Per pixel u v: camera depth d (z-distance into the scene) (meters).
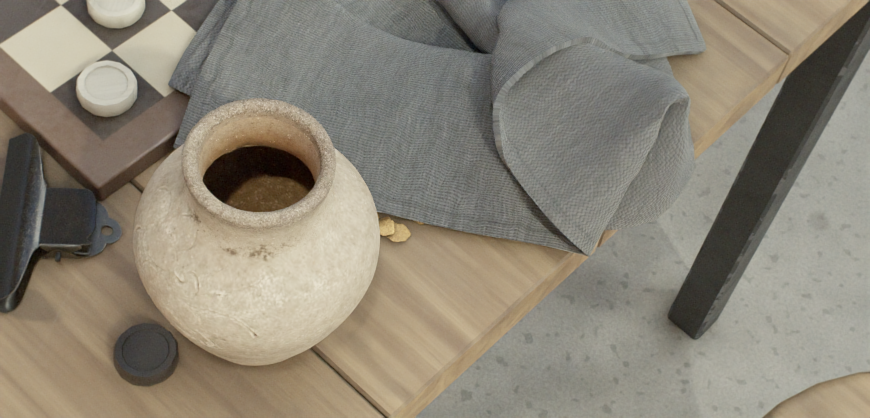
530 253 0.767
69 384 0.704
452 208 0.763
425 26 0.828
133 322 0.724
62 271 0.735
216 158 0.656
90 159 0.753
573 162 0.748
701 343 1.581
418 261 0.758
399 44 0.798
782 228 1.667
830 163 1.720
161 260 0.644
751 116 1.745
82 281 0.733
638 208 0.768
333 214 0.649
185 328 0.654
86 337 0.718
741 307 1.608
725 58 0.847
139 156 0.758
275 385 0.714
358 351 0.728
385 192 0.762
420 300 0.746
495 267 0.761
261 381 0.715
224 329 0.643
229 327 0.641
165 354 0.707
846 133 1.745
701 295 1.520
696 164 1.701
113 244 0.746
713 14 0.863
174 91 0.780
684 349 1.575
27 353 0.710
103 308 0.727
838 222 1.679
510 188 0.761
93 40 0.792
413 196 0.763
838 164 1.721
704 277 1.498
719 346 1.581
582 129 0.752
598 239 0.757
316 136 0.636
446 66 0.783
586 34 0.774
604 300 1.596
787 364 1.578
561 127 0.756
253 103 0.640
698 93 0.832
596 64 0.760
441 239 0.766
